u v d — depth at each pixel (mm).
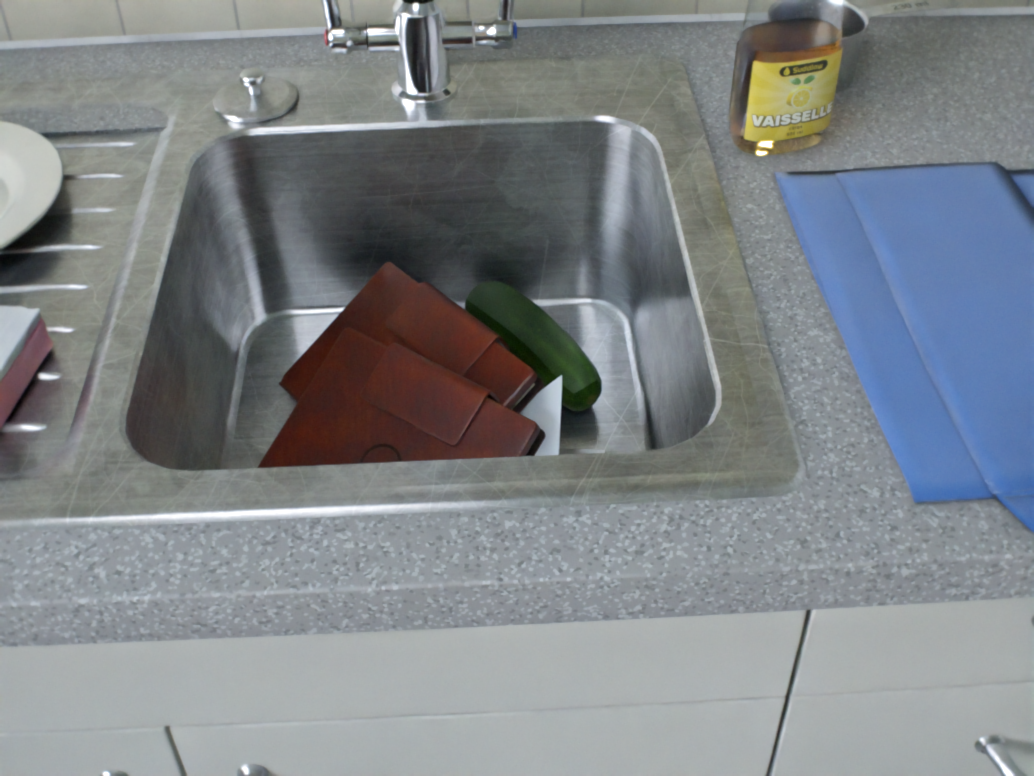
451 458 855
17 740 787
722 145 940
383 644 735
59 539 661
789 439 705
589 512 671
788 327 783
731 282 811
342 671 752
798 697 800
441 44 958
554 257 1047
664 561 646
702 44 1058
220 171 964
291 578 640
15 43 1069
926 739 843
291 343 1038
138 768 816
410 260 1042
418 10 933
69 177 923
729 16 1088
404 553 652
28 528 666
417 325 944
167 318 833
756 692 791
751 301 796
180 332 861
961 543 652
